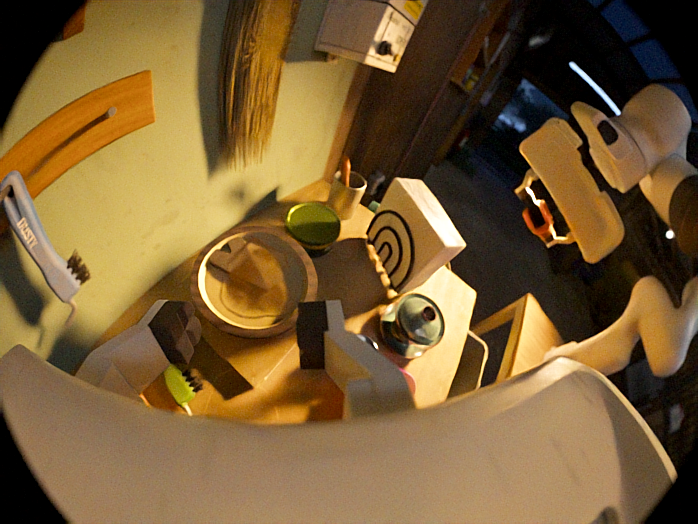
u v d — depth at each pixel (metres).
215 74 0.158
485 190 3.792
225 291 0.173
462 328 0.443
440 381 0.356
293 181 0.474
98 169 0.105
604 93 0.978
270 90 0.212
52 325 0.089
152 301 0.262
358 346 0.054
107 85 0.056
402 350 0.357
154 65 0.089
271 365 0.273
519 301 0.578
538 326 0.491
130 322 0.227
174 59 0.102
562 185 0.195
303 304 0.069
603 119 0.092
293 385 0.283
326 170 0.601
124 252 0.192
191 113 0.172
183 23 0.075
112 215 0.151
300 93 0.293
